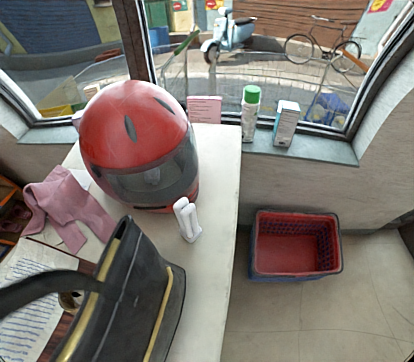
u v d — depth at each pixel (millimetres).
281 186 895
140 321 188
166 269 260
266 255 1044
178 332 293
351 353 805
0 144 922
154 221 435
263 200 1008
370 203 903
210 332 293
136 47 556
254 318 980
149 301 209
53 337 272
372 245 1170
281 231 1110
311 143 736
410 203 847
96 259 377
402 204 865
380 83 502
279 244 1078
